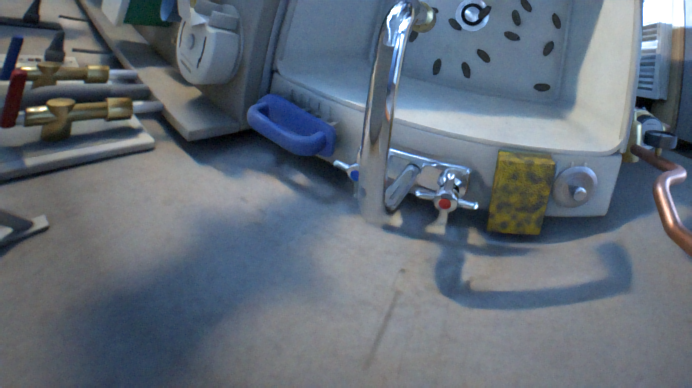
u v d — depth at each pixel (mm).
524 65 607
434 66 603
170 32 262
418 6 176
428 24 204
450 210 197
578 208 258
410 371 52
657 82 745
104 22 187
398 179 211
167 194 83
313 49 398
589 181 263
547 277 160
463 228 241
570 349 74
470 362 64
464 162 270
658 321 83
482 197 266
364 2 561
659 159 295
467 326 95
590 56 465
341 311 80
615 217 280
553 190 263
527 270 172
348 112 292
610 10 423
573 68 537
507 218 229
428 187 247
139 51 203
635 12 334
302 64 361
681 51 715
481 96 543
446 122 323
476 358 67
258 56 278
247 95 253
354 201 236
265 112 245
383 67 145
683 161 516
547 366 62
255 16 276
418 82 549
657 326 79
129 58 167
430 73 600
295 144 205
